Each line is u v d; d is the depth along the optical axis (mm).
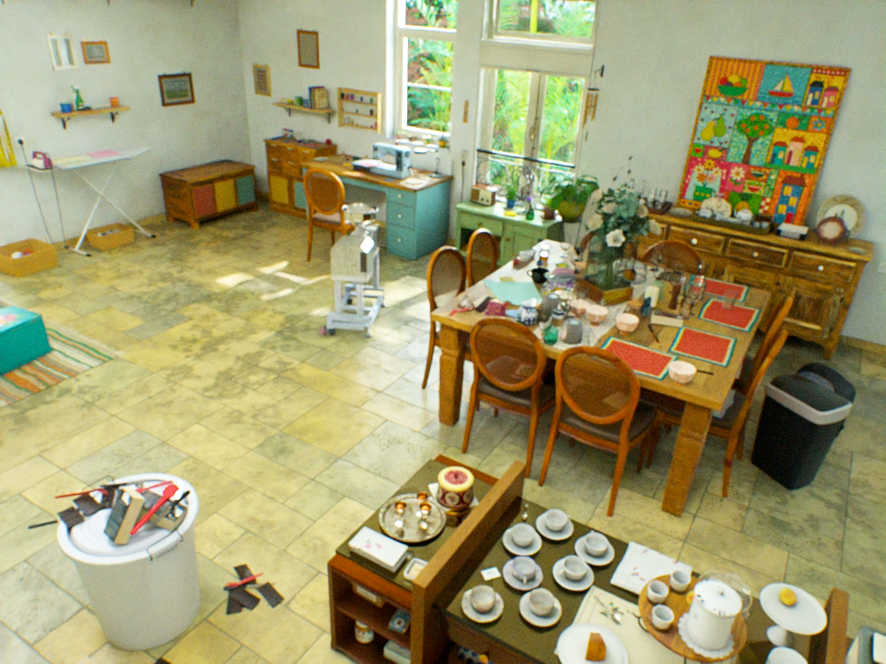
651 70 5465
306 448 3880
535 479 3736
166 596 2582
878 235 5069
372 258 5027
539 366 3426
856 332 5407
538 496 3610
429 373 4468
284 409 4226
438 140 6790
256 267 6310
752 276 5254
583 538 2623
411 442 3984
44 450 3743
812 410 3492
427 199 6524
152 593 2527
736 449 4071
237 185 7501
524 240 6238
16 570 2987
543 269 4308
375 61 6802
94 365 4566
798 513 3594
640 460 3781
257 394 4363
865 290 5257
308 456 3816
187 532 2586
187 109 7279
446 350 3908
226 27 7416
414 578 2397
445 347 3908
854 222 4984
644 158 5763
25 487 3468
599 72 5613
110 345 4841
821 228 4972
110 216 6850
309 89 7128
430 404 4362
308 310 5533
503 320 3367
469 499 2764
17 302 5388
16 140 5871
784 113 5034
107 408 4136
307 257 6491
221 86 7577
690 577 2238
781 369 5037
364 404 4322
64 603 2843
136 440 3866
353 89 7055
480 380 3793
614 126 5793
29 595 2870
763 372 3307
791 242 4986
